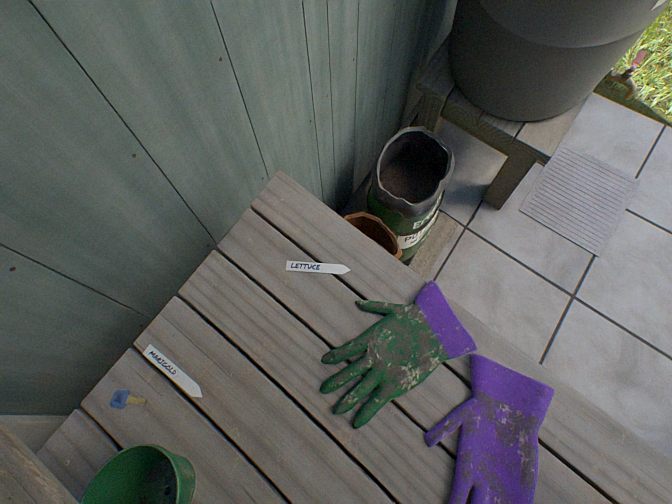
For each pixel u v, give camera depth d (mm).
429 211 1263
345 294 640
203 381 597
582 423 576
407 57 1410
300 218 689
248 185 900
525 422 563
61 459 568
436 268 1587
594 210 1659
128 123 565
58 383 723
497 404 575
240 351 640
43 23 435
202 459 562
